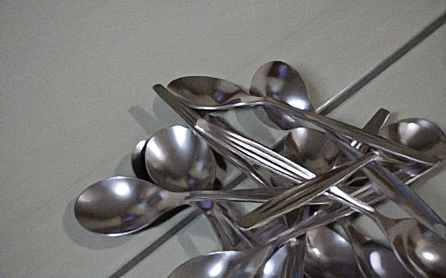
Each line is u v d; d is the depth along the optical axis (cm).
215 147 45.6
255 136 48.1
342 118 48.8
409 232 44.0
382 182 42.9
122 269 44.1
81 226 44.1
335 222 45.4
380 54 51.3
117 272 44.0
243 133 48.2
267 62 48.6
